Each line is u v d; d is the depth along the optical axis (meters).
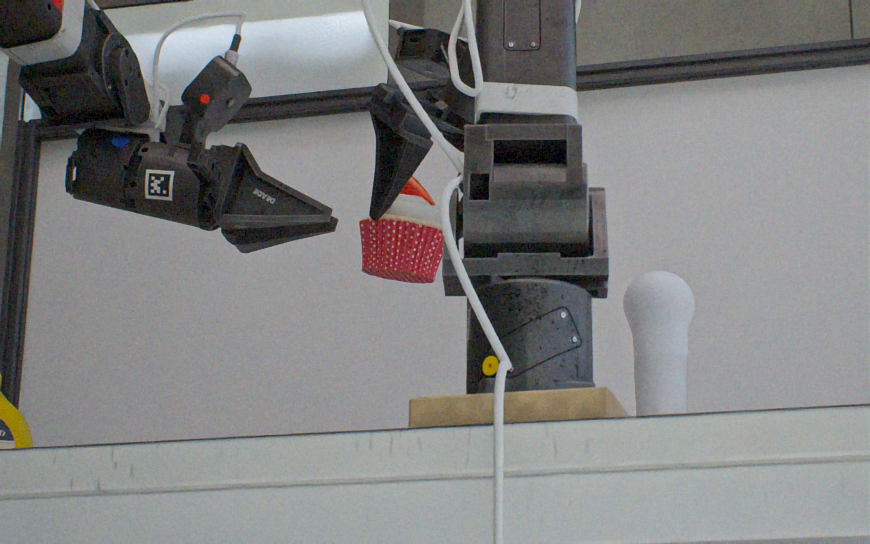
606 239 0.916
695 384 1.756
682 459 0.817
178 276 1.926
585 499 0.832
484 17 1.008
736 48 2.806
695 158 1.827
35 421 1.914
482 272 0.906
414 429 0.853
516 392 0.859
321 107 1.925
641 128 1.851
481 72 0.971
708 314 1.774
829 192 1.783
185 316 1.910
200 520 0.874
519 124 0.955
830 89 1.816
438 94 1.396
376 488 0.857
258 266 1.907
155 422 1.881
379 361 1.842
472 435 0.844
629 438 0.825
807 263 1.766
